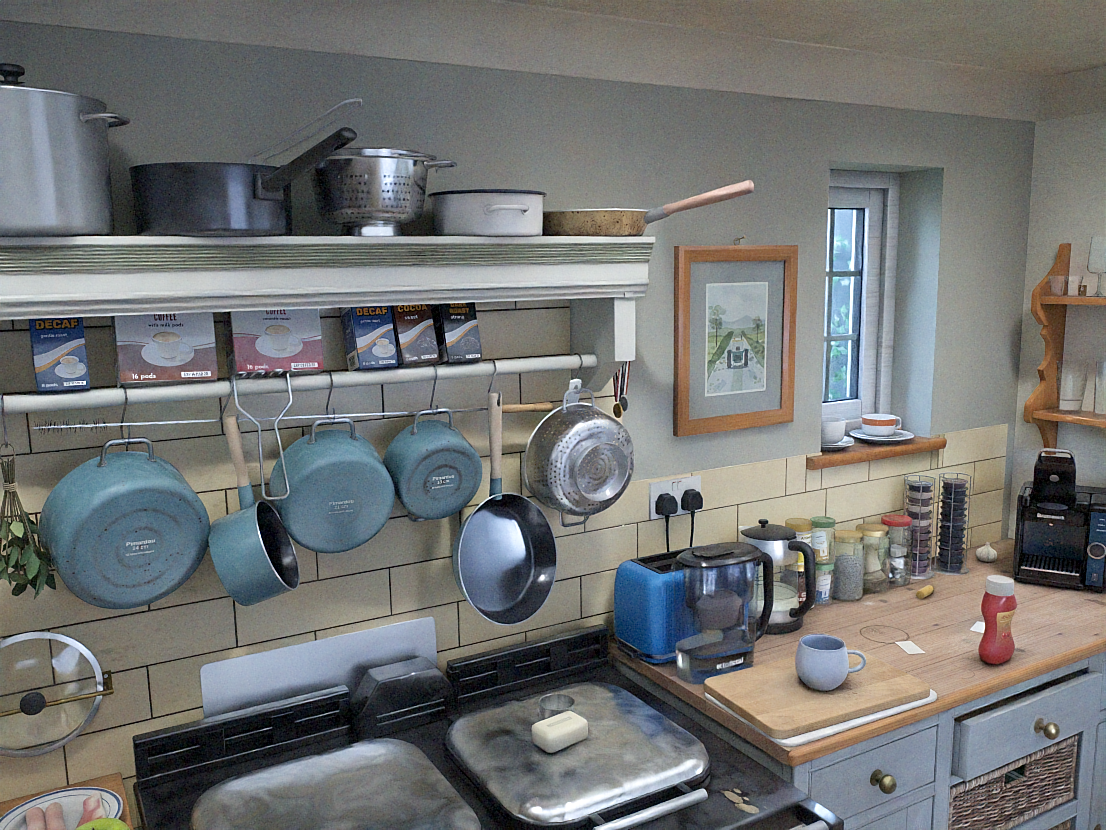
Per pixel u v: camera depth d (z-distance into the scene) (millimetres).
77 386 1447
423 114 1781
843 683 1841
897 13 1857
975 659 2007
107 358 1560
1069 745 2140
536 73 1886
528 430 1980
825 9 1818
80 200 1318
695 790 1576
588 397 2044
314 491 1627
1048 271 2691
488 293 1688
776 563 2145
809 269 2325
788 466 2372
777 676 1877
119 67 1518
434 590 1921
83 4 1471
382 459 1826
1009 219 2682
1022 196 2697
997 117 2592
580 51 1909
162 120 1559
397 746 1641
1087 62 2357
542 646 1993
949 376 2645
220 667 1721
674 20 1882
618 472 1912
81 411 1552
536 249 1702
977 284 2651
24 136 1255
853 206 2594
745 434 2294
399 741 1663
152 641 1658
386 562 1860
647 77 2011
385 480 1682
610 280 1806
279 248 1473
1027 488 2521
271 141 1650
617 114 1992
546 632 2073
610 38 1915
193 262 1423
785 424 2356
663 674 1960
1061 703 2020
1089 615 2242
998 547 2780
